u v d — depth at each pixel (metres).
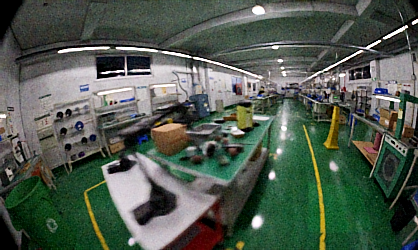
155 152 1.038
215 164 0.811
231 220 0.871
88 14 0.957
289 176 1.657
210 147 0.885
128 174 0.888
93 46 1.601
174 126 1.030
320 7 1.439
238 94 10.800
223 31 3.808
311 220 0.881
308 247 0.621
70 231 0.493
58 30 0.827
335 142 2.070
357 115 1.624
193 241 0.731
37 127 0.952
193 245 0.696
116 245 0.682
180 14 2.460
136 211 0.487
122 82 3.288
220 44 5.157
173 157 0.938
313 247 0.599
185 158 0.893
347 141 2.266
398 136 0.468
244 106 1.289
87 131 2.478
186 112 0.768
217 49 5.863
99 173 1.890
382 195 0.595
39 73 0.913
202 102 5.911
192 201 0.643
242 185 1.380
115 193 0.652
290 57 6.703
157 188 0.553
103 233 0.757
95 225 0.811
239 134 1.209
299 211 1.043
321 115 4.525
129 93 3.566
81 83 2.152
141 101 3.996
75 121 2.140
